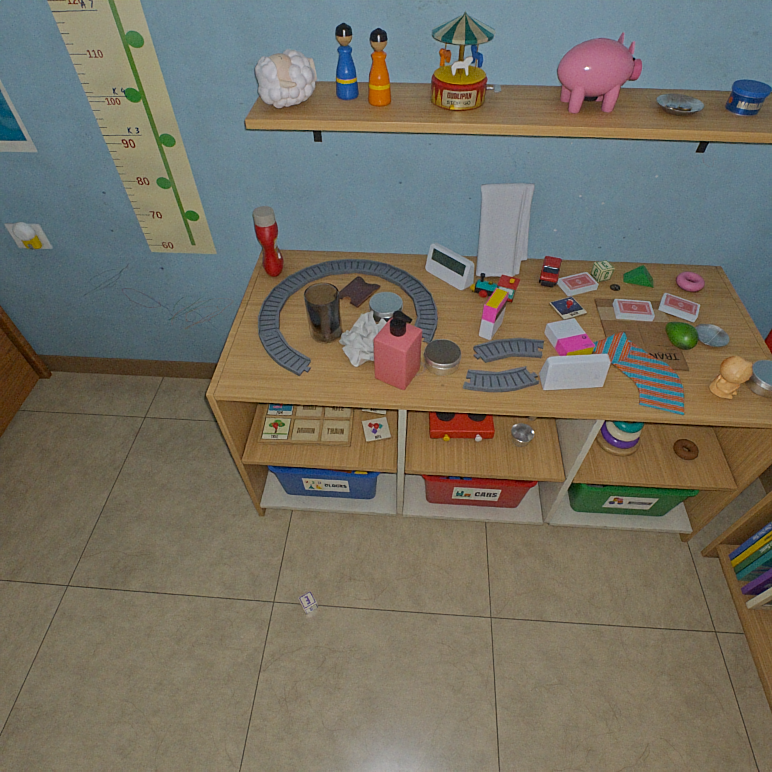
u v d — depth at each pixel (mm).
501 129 980
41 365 1909
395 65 1096
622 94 1067
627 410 1090
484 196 1271
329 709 1250
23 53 1125
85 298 1684
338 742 1206
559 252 1423
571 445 1260
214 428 1803
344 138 1224
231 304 1660
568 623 1374
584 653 1326
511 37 1041
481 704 1254
